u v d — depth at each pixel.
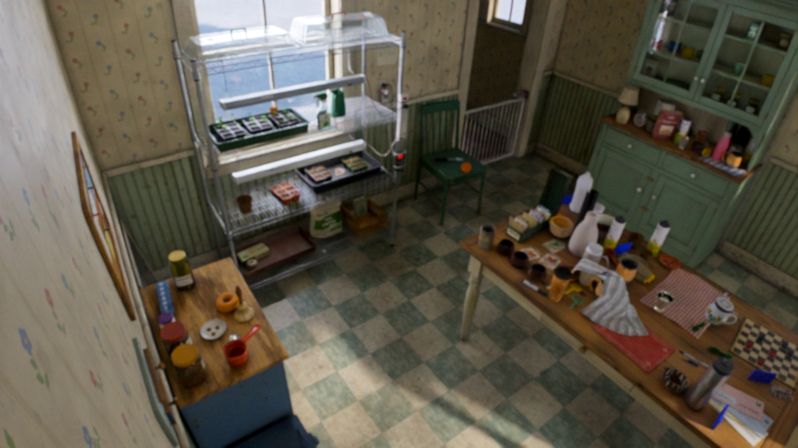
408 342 2.698
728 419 1.500
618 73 3.826
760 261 3.270
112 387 0.620
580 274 2.098
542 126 4.704
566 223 2.416
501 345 2.706
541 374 2.538
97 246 1.088
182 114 2.514
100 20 2.030
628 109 3.460
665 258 2.268
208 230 2.995
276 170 2.693
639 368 1.697
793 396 1.574
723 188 2.963
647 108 3.678
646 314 1.941
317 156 2.833
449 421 2.278
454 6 3.273
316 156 2.830
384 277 3.162
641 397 1.716
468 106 5.530
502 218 3.828
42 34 1.325
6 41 0.658
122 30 2.112
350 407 2.321
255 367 1.580
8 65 0.627
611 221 2.449
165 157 2.556
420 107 3.580
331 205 3.191
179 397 1.457
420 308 2.934
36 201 0.560
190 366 1.523
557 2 3.890
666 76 3.203
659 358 1.732
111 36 2.095
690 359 1.734
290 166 2.739
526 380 2.502
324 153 2.859
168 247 2.874
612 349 1.774
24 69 0.776
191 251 2.995
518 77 4.768
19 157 0.536
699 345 1.796
